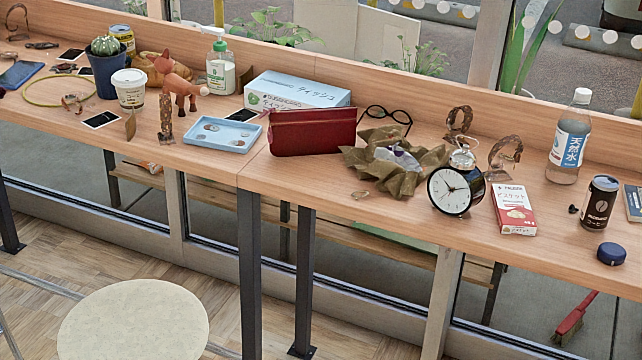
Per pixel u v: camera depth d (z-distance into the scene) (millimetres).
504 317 2426
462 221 1363
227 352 1866
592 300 2421
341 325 2365
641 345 2341
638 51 4305
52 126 1628
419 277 2582
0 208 2505
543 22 4810
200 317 1504
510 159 1544
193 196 2647
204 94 1595
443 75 4042
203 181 2727
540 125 1573
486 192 1450
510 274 2615
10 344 2078
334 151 1548
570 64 4239
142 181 2718
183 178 2394
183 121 1648
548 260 1275
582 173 1525
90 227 2682
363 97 1720
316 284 2352
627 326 2412
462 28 4661
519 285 2566
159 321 1483
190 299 1546
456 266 1983
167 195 2418
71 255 2610
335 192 1429
